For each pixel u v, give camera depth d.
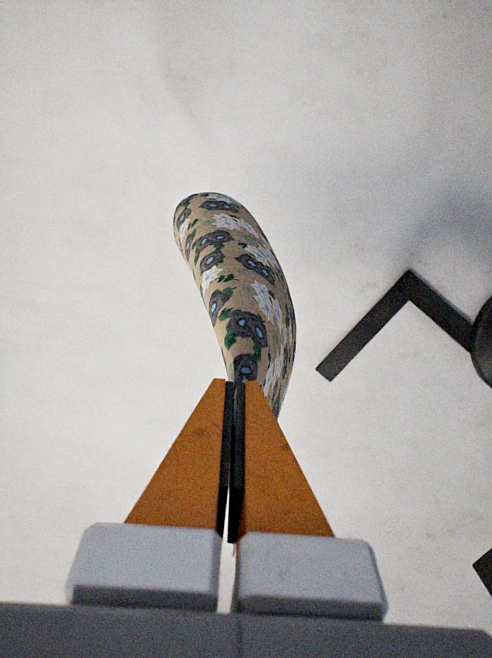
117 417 0.439
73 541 0.477
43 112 0.369
